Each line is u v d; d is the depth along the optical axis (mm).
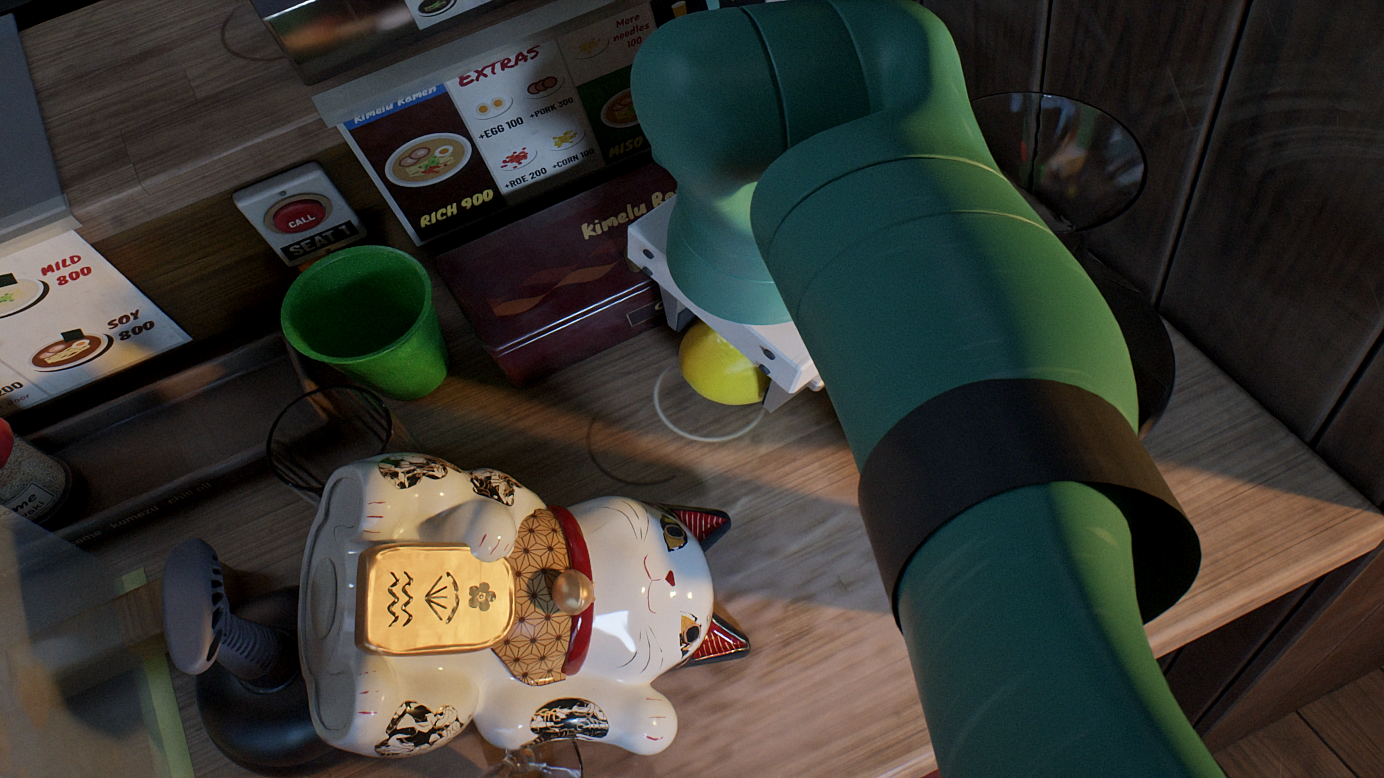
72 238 692
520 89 745
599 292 724
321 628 572
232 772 628
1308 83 499
